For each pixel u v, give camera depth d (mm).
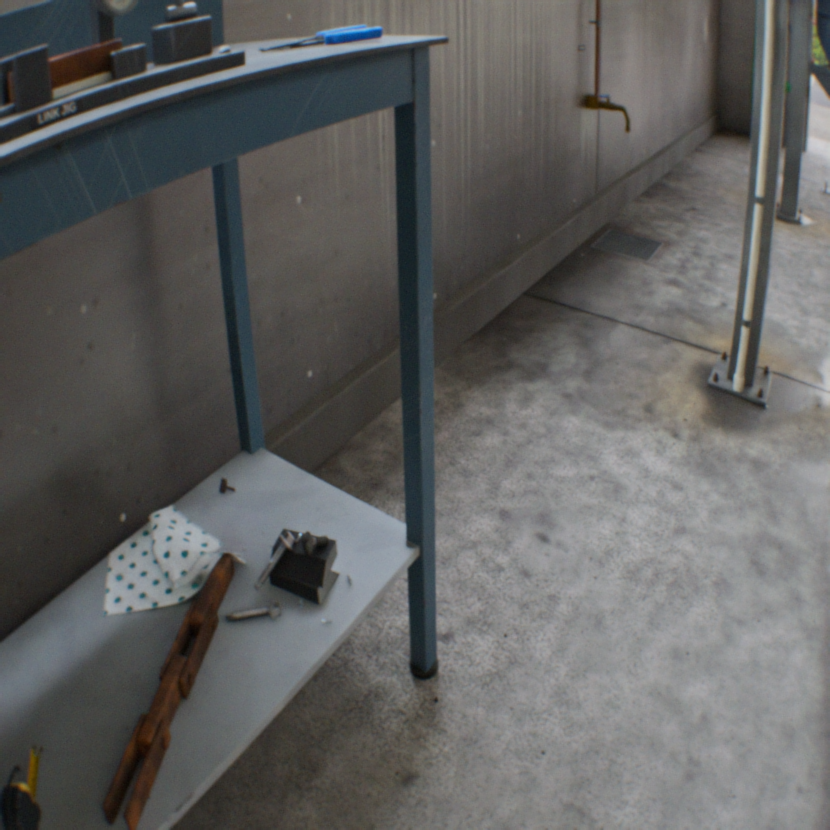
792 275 2989
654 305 2661
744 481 1727
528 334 2456
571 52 2873
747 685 1199
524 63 2509
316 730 1182
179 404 1441
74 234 1128
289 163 1589
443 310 2274
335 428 1866
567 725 1177
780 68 1726
